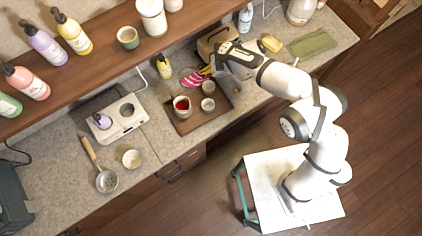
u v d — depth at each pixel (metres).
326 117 0.802
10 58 0.946
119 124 1.261
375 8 1.461
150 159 1.313
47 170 1.303
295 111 0.798
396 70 2.389
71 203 1.254
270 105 1.932
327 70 1.978
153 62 1.457
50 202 1.257
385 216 2.017
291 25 1.540
